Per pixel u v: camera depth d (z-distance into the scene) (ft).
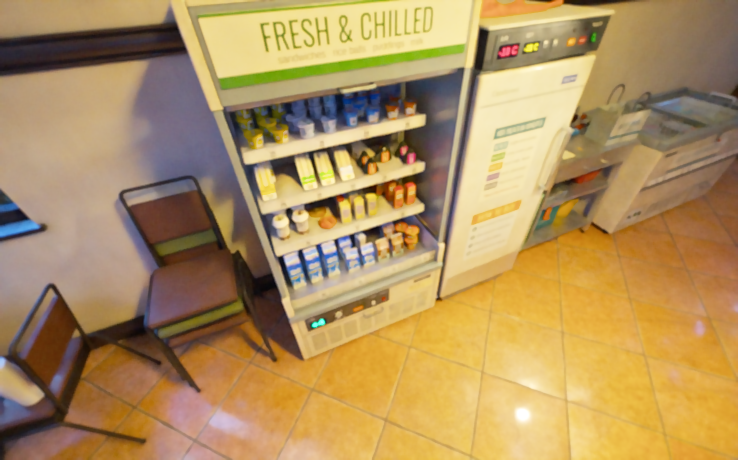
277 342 6.654
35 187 4.587
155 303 4.824
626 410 5.464
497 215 5.792
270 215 5.679
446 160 5.055
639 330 6.591
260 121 4.427
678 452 4.989
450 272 6.351
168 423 5.549
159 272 5.323
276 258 5.593
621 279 7.612
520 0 4.481
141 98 4.460
